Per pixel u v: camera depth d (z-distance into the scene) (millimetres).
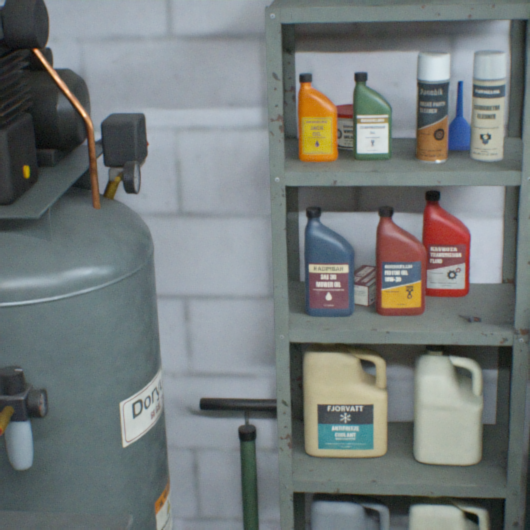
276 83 2178
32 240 1925
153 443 2156
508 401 2668
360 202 2556
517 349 2314
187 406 2784
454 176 2207
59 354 1933
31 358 1918
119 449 2062
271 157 2230
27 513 1680
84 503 2043
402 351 2671
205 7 2443
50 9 2481
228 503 2868
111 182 2138
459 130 2366
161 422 2197
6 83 1831
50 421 1966
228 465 2829
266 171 2555
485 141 2251
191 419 2796
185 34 2467
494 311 2416
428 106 2231
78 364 1956
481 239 2555
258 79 2484
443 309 2435
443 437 2484
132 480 2106
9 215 1829
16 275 1879
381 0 2186
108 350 1989
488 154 2259
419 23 2405
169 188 2594
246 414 2656
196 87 2505
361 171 2226
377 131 2278
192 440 2816
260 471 2825
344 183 2236
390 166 2254
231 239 2620
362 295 2459
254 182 2567
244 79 2488
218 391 2761
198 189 2587
